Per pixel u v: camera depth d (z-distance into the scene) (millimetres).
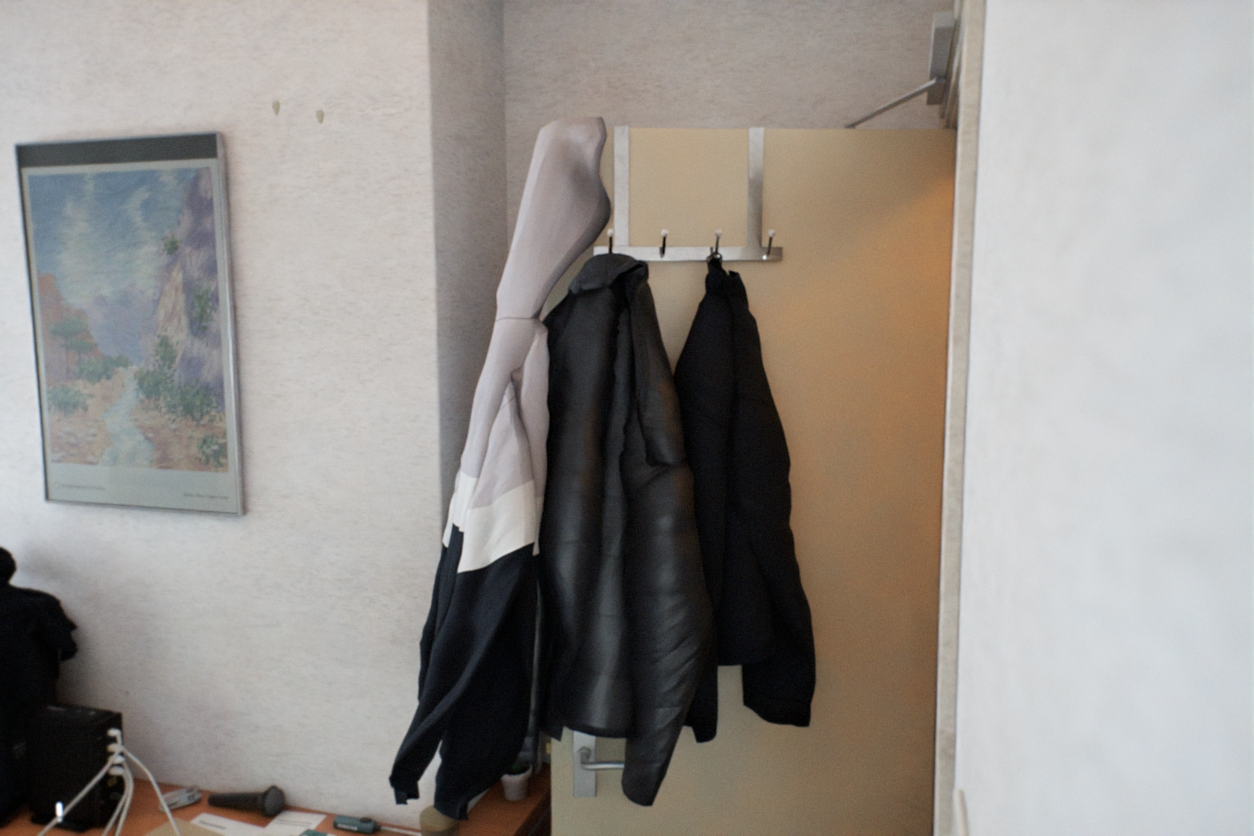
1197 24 202
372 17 1646
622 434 1454
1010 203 559
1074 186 341
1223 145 181
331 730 1838
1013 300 522
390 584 1760
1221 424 175
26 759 1903
